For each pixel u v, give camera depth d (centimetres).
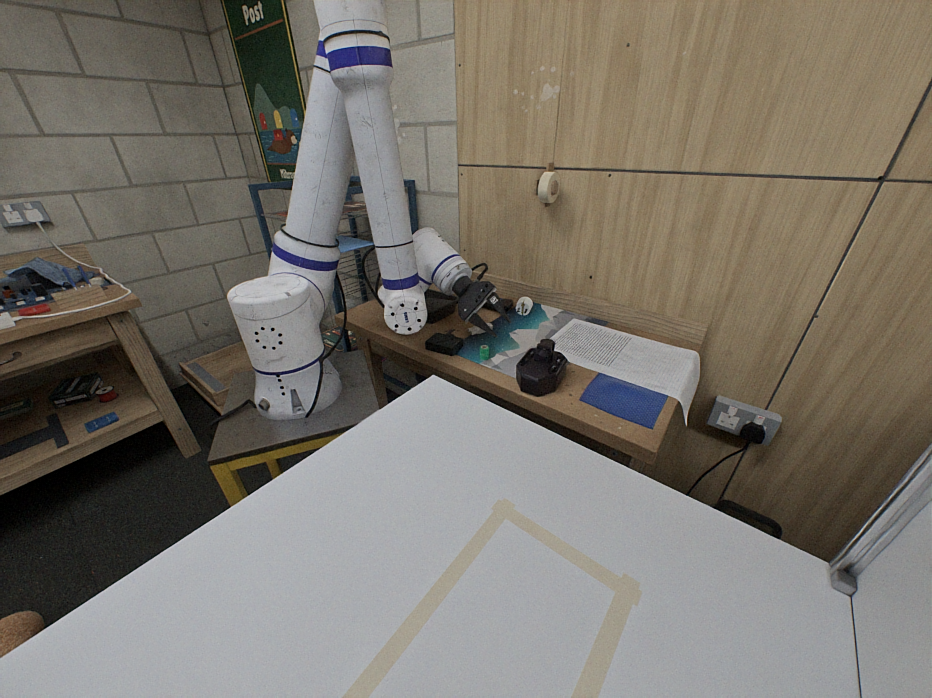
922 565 35.1
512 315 117.2
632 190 95.3
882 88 64.2
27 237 158.0
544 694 37.0
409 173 140.1
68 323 123.7
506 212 120.9
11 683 38.2
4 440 141.3
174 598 45.4
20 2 139.1
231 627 42.6
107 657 40.1
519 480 60.4
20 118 147.2
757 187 79.9
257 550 50.6
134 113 172.7
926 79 61.0
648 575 47.0
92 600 45.2
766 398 95.4
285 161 188.0
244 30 166.2
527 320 113.8
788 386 91.2
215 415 198.4
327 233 86.9
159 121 180.5
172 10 172.3
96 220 173.2
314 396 82.6
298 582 46.9
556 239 113.9
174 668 39.3
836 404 86.6
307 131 76.4
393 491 58.9
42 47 146.2
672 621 42.4
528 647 40.5
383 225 75.0
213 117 196.9
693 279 94.9
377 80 62.8
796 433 94.3
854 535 44.4
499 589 45.8
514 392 82.2
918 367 75.4
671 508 55.4
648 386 82.8
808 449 94.0
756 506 108.4
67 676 38.7
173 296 206.7
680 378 85.2
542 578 46.9
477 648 40.5
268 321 71.9
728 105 77.5
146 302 197.8
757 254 84.6
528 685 37.7
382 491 58.9
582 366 90.7
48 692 37.6
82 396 160.5
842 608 43.2
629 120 89.5
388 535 52.3
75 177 163.9
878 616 38.4
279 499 57.9
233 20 168.2
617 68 86.7
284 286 75.9
